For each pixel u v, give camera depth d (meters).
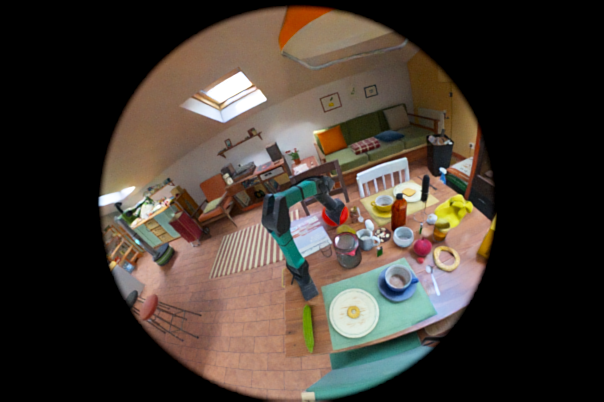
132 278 2.273
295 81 1.916
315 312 0.597
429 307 0.425
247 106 2.202
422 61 1.676
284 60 1.377
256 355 1.076
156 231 3.295
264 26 0.846
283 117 2.586
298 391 0.772
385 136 2.151
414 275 0.523
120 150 1.362
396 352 0.514
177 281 2.236
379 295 0.544
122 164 1.664
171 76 0.920
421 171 2.040
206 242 2.838
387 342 0.564
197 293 1.882
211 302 1.691
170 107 1.287
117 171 1.725
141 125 1.249
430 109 2.002
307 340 0.492
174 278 2.328
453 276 0.457
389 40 1.333
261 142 2.820
